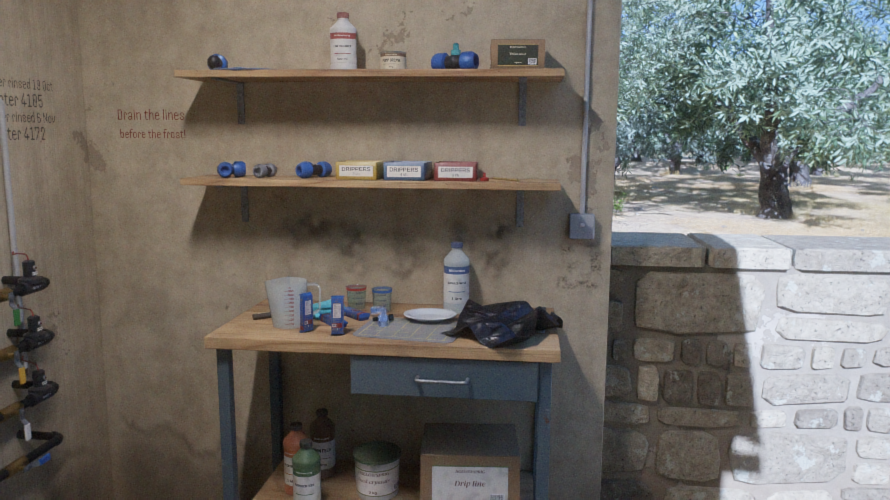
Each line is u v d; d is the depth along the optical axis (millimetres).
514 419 2432
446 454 2115
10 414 1886
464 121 2289
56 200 2287
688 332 2505
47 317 2257
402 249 2380
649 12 9104
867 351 2466
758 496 2590
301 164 2215
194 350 2523
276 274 2443
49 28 2234
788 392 2500
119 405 2591
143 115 2405
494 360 1925
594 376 2376
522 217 2311
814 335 2459
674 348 2532
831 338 2453
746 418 2552
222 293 2477
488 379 1931
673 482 2618
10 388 2101
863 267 2394
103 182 2460
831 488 2555
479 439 2221
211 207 2431
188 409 2563
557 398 2403
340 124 2335
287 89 2336
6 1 2047
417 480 2367
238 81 2306
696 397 2559
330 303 2201
